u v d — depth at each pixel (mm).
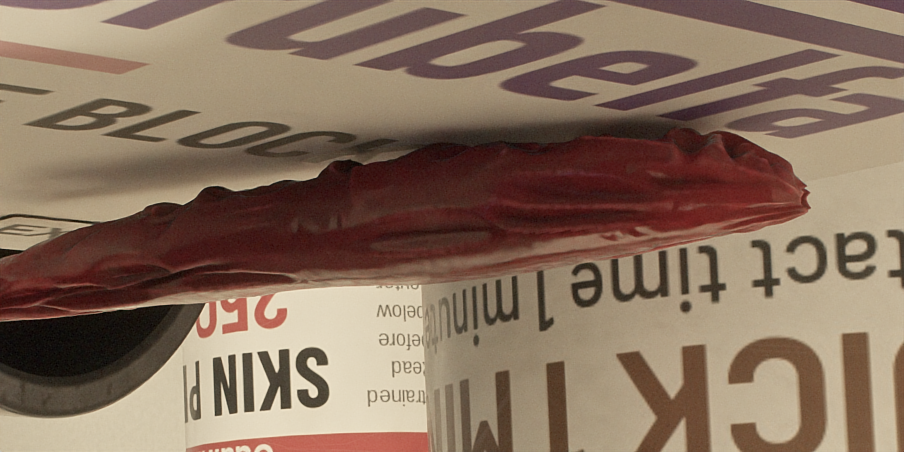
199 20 149
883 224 297
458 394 337
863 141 197
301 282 193
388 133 186
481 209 184
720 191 183
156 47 156
